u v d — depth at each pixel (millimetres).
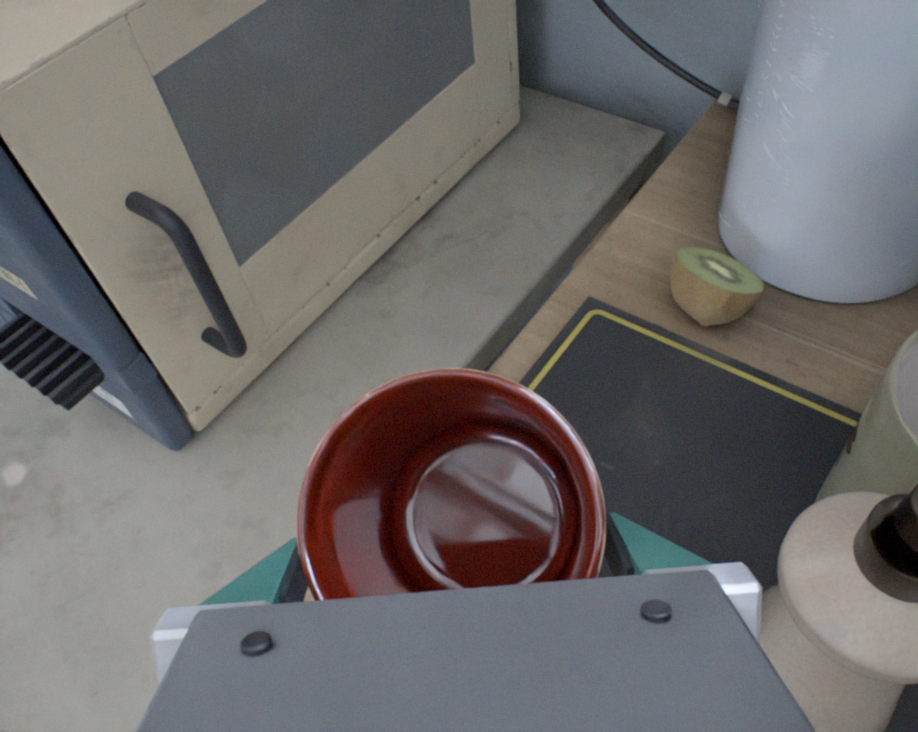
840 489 372
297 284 554
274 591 194
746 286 474
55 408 572
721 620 151
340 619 159
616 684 135
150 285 447
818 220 457
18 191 361
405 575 289
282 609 164
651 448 450
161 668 177
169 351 481
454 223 655
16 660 461
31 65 342
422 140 603
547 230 640
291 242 529
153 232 433
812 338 490
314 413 550
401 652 148
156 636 176
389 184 592
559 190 668
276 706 135
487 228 648
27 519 518
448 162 646
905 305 500
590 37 706
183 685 142
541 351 502
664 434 455
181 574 485
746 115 467
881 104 390
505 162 697
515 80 677
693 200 574
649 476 440
